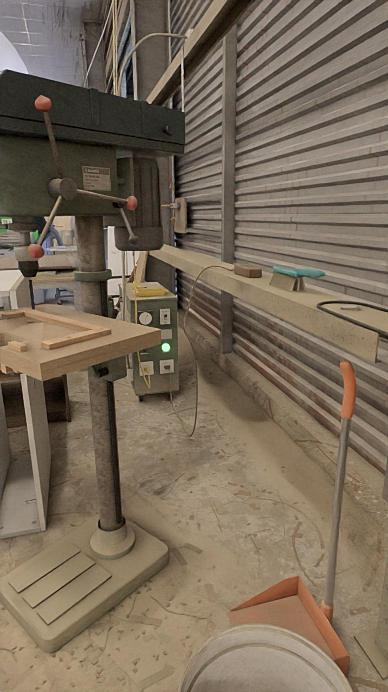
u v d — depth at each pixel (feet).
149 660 3.757
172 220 13.457
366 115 5.413
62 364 2.766
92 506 5.758
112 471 4.487
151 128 3.793
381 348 5.534
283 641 2.813
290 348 7.759
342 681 2.515
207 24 5.728
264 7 7.613
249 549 4.992
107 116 3.438
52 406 8.175
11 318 3.802
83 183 3.515
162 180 14.277
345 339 3.075
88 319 3.738
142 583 4.516
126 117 3.575
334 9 5.775
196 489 6.090
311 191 6.780
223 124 9.297
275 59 7.532
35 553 4.966
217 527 5.348
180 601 4.330
